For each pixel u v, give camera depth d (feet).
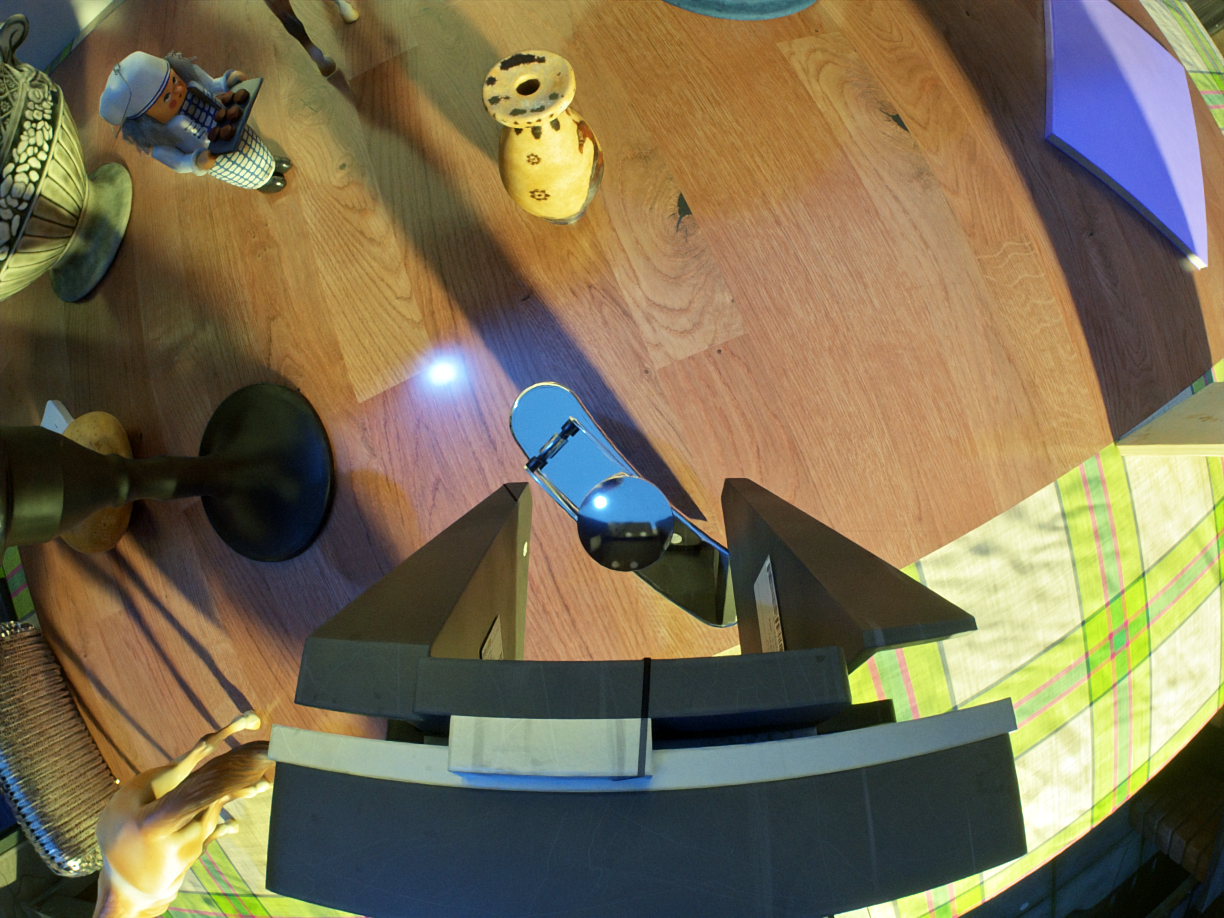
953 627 0.223
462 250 0.853
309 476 0.837
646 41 0.839
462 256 0.853
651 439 0.843
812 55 0.827
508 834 0.177
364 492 0.862
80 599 0.898
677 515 0.518
